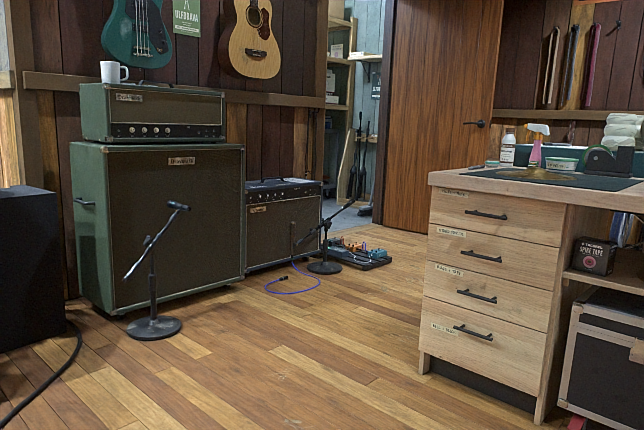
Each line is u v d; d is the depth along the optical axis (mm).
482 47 3567
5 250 1801
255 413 1533
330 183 5793
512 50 4208
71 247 2355
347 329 2178
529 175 1533
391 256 3395
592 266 1413
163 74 2564
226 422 1482
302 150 3442
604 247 1383
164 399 1589
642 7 3539
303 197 3006
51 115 2193
